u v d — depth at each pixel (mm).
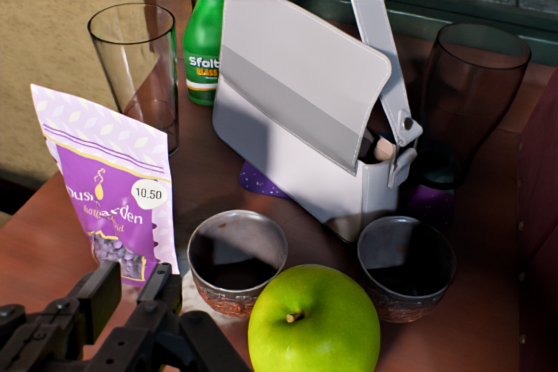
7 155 1011
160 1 594
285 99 413
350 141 374
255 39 413
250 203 475
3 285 398
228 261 404
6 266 411
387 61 328
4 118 921
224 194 482
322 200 443
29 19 720
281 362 282
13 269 409
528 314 374
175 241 437
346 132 373
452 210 480
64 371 149
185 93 599
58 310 180
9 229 439
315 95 385
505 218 477
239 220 382
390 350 374
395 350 374
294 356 280
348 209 420
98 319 201
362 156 445
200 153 523
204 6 498
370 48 334
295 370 280
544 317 343
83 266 415
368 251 394
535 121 502
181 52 646
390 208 428
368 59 338
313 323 286
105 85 763
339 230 444
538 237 398
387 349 375
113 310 221
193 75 550
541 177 433
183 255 427
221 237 389
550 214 386
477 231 463
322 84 374
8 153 1004
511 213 482
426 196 491
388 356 371
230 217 379
